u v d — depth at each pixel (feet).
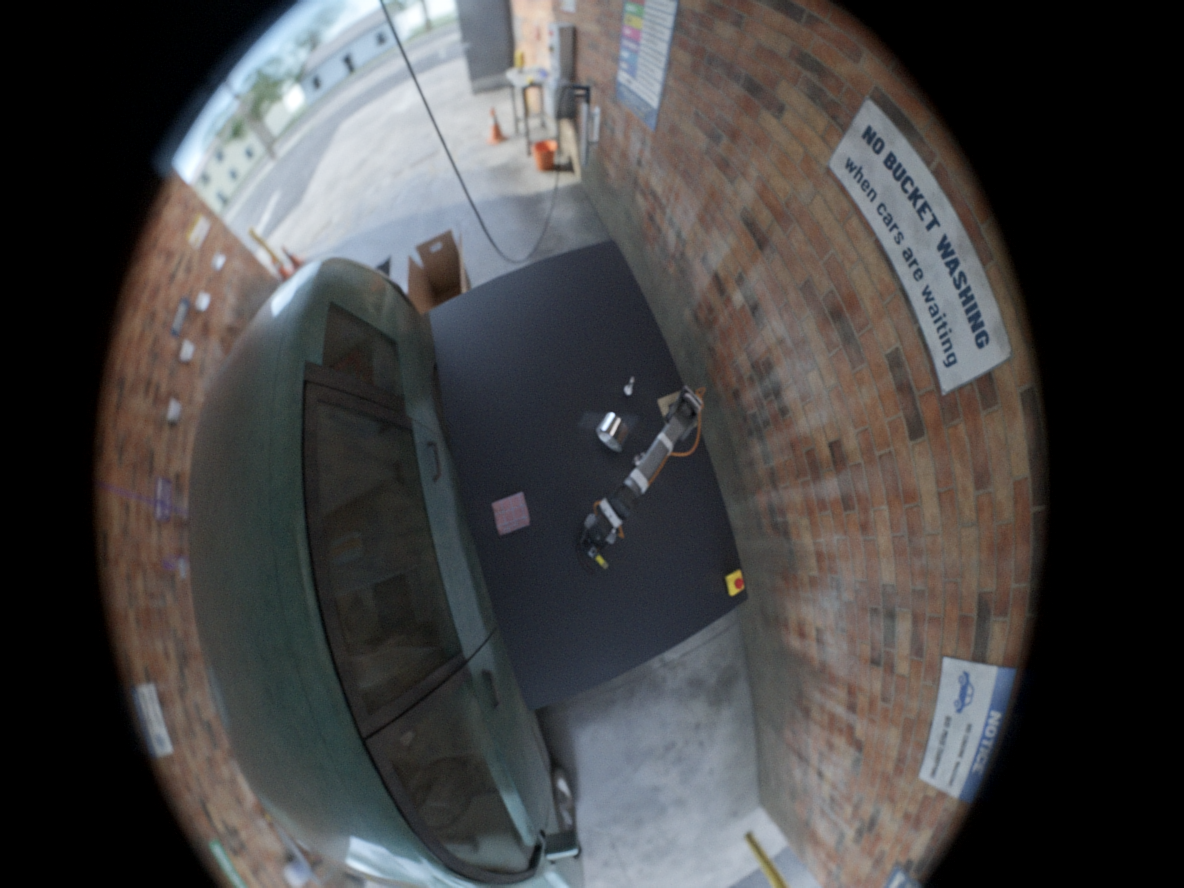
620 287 4.047
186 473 3.042
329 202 8.400
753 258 2.940
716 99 1.897
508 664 4.589
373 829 1.244
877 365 1.640
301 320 1.883
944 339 0.706
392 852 1.244
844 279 1.697
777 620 4.455
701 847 5.055
